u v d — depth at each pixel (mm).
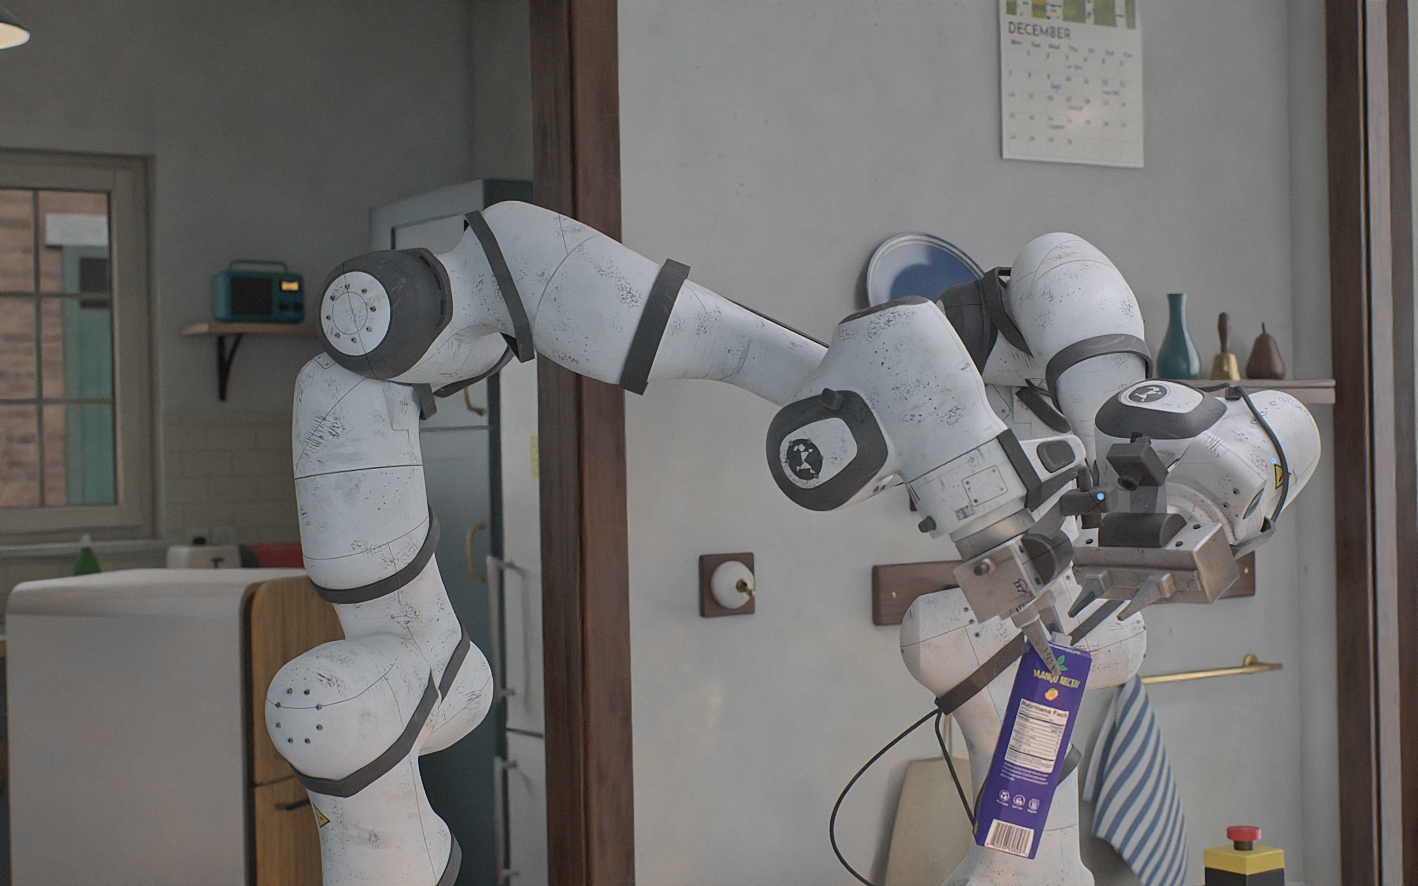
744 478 3121
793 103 3173
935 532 1625
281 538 6377
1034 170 3427
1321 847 3716
